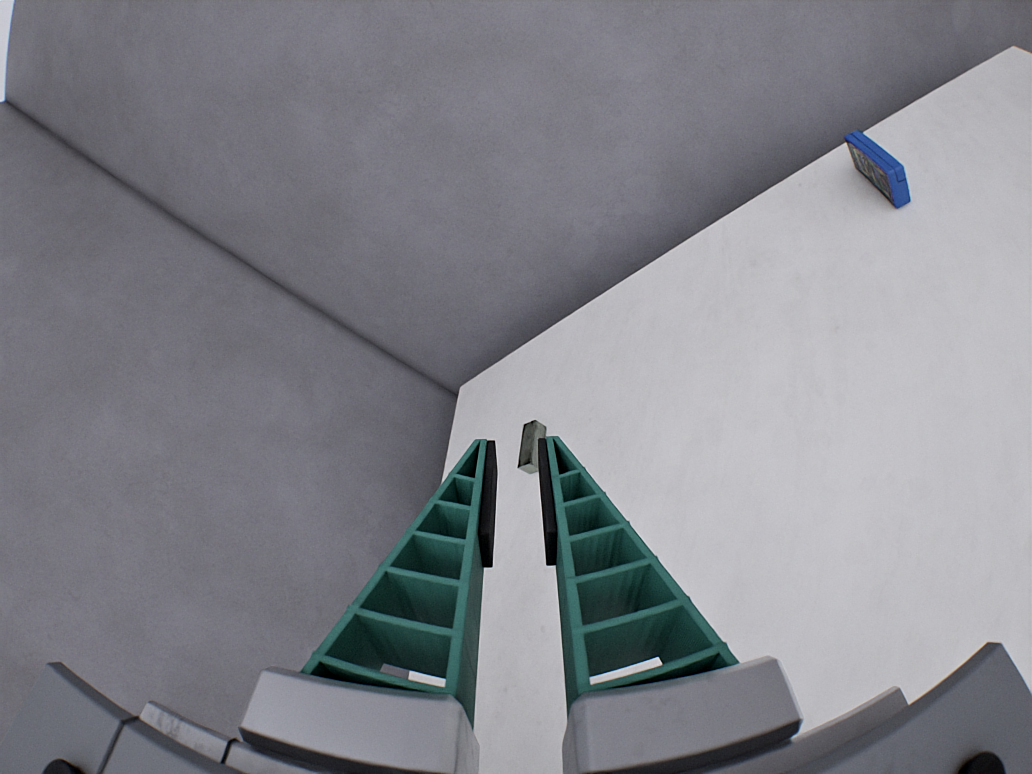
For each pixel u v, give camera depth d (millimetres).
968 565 177
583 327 911
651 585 57
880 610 241
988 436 203
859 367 382
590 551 66
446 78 681
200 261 979
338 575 937
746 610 367
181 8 443
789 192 586
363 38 600
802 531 363
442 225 982
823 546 333
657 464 584
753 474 452
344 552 980
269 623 751
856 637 247
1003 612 116
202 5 456
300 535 916
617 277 1056
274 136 776
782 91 569
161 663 519
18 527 384
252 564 792
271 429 980
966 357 251
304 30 569
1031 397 159
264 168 846
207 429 846
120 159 745
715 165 757
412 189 904
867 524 300
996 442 192
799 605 320
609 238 964
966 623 150
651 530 533
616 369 760
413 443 1305
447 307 1203
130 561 577
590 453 706
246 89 664
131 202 829
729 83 595
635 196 862
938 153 312
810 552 342
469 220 966
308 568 890
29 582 359
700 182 800
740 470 470
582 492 83
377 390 1292
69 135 616
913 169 358
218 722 533
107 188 763
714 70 582
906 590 227
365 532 1050
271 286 1145
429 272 1105
